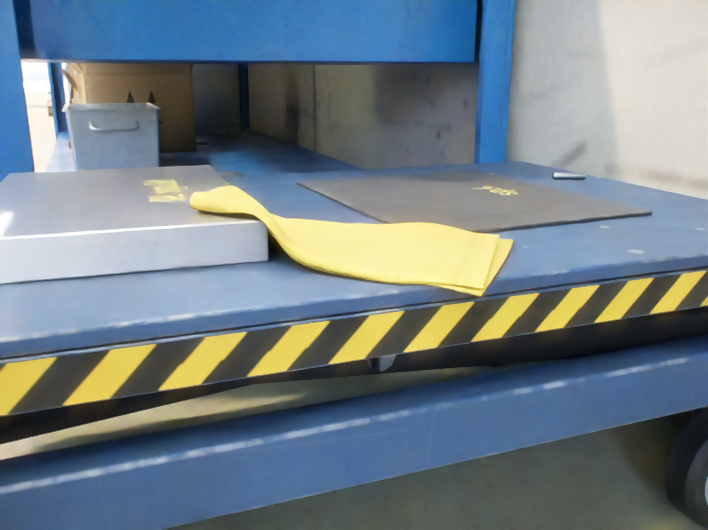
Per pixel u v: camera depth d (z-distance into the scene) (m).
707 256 0.505
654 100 0.834
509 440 0.482
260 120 2.736
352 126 1.792
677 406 0.536
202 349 0.380
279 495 0.424
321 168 1.650
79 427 0.845
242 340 0.387
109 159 1.556
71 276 0.437
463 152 1.272
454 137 1.298
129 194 0.564
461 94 1.259
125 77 1.861
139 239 0.445
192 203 0.488
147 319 0.367
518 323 0.456
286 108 2.365
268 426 0.424
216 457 0.401
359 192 0.726
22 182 0.623
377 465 0.445
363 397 0.462
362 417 0.436
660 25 0.814
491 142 1.086
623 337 0.565
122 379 0.368
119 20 0.924
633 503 0.699
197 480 0.401
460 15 1.101
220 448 0.402
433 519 0.673
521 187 0.760
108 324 0.360
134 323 0.364
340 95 1.854
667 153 0.823
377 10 1.050
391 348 0.425
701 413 0.641
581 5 0.938
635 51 0.854
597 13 0.910
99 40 0.922
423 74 1.391
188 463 0.396
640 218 0.621
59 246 0.430
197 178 0.649
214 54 0.980
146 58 0.949
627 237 0.549
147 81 1.887
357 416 0.437
